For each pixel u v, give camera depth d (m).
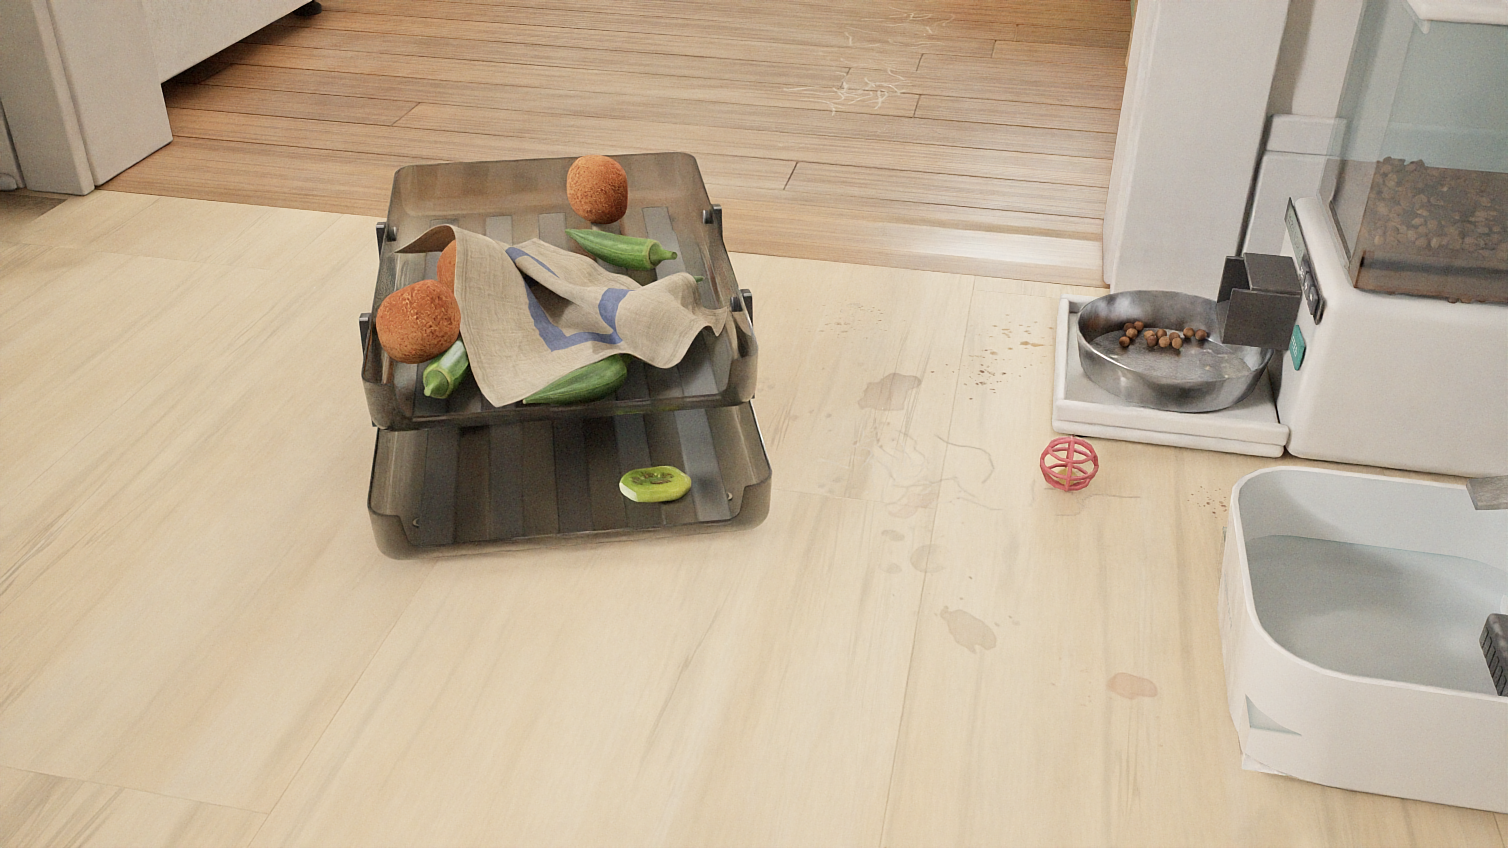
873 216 1.332
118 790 0.704
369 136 1.511
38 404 1.025
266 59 1.741
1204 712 0.760
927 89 1.665
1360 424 0.941
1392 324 0.899
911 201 1.372
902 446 0.988
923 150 1.492
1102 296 1.083
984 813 0.697
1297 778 0.719
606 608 0.831
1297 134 1.094
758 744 0.736
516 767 0.720
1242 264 1.022
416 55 1.761
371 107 1.591
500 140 1.505
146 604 0.830
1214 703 0.767
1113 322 1.095
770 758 0.728
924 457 0.976
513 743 0.735
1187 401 0.986
